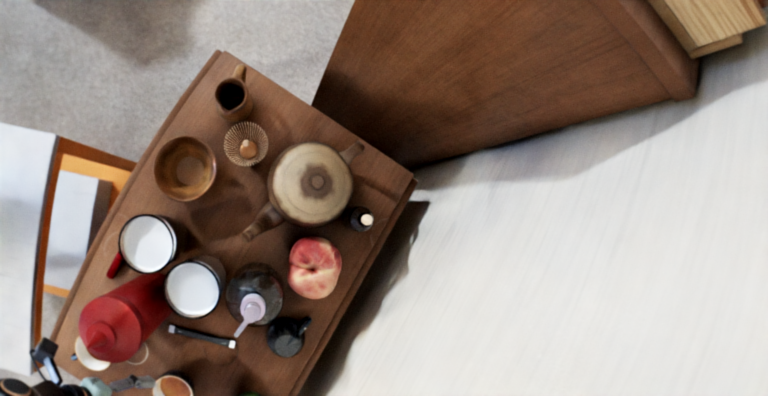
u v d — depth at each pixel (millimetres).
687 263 214
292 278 521
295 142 593
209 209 543
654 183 277
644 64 267
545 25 296
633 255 261
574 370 249
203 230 538
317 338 591
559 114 403
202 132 543
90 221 768
